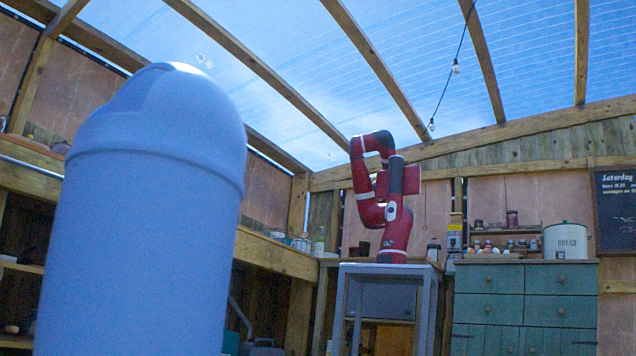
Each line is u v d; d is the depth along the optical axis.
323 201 3.393
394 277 2.014
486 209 2.566
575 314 1.716
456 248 2.478
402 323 2.195
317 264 2.603
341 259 2.499
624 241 1.901
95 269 0.730
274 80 2.265
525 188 2.414
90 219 0.748
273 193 3.371
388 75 2.175
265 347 2.528
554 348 1.752
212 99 0.858
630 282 1.870
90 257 0.734
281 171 3.467
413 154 2.925
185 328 0.789
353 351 2.085
